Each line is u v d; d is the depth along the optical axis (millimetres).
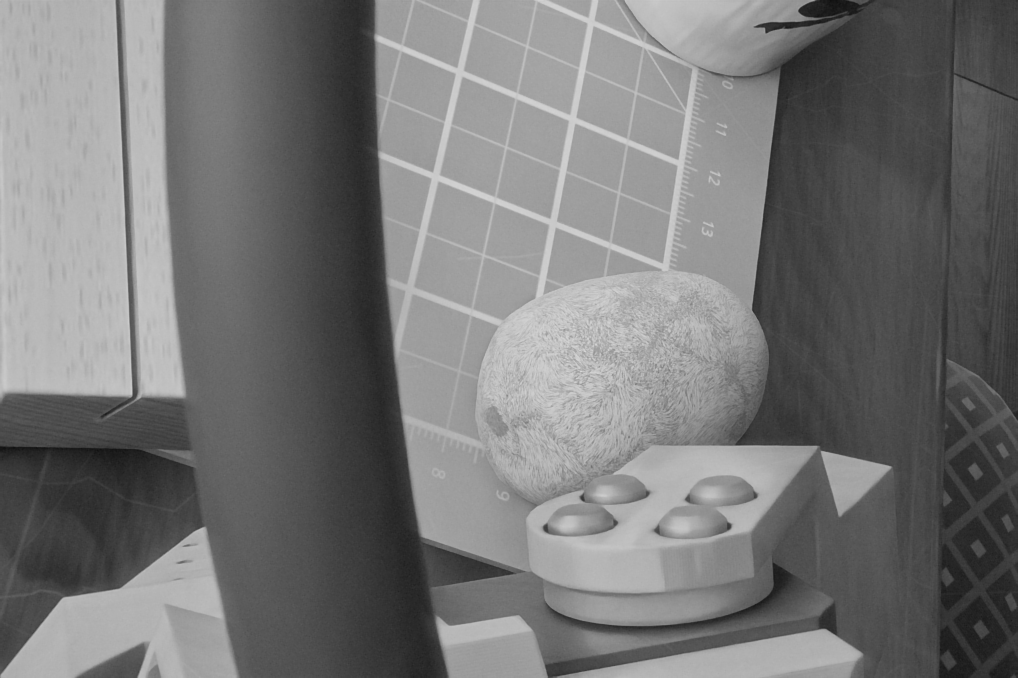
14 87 277
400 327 318
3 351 259
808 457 165
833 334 363
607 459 281
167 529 288
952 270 1431
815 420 352
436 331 321
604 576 142
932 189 391
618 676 136
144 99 285
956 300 1420
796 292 363
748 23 353
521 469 292
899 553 348
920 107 400
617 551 141
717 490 151
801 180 376
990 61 1549
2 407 262
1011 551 702
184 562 196
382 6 345
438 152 337
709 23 357
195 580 154
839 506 185
